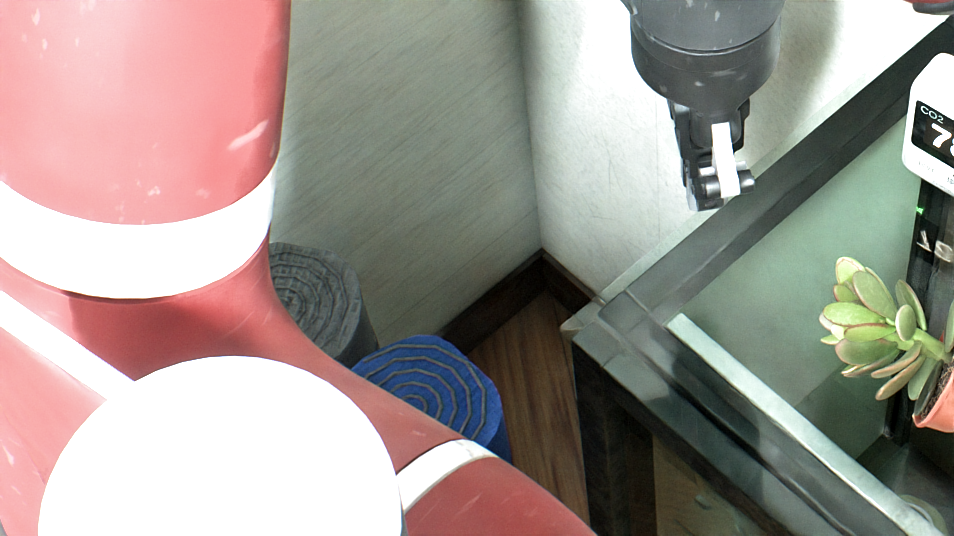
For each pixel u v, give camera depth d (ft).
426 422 2.468
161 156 2.159
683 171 3.881
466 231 6.907
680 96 3.492
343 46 5.756
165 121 2.138
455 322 7.184
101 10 2.049
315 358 2.485
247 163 2.258
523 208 7.119
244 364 1.578
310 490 1.513
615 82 6.163
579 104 6.437
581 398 4.216
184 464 1.516
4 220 2.212
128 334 2.275
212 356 2.354
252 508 1.501
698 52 3.399
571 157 6.726
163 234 2.217
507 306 7.392
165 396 1.549
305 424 1.545
